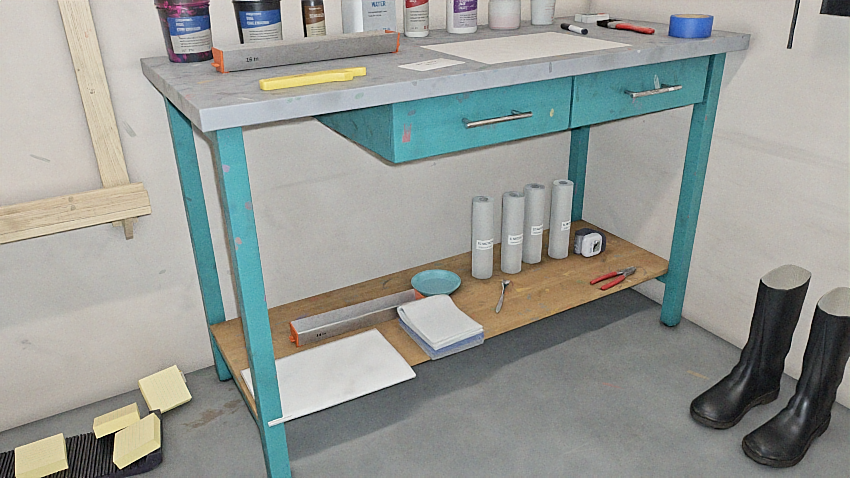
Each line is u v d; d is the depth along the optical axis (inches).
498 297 73.59
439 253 87.43
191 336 73.37
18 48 55.55
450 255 88.54
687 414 66.77
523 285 75.98
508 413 67.43
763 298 63.01
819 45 61.38
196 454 62.93
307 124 71.29
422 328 64.59
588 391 70.41
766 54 66.04
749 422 65.51
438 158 81.77
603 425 65.52
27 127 57.98
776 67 65.46
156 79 53.87
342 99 46.01
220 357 71.51
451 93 50.44
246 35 59.77
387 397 70.14
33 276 62.68
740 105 69.84
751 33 66.91
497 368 74.44
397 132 51.06
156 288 69.30
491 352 77.31
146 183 64.90
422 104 51.30
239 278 48.78
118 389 71.22
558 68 54.94
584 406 68.20
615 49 59.16
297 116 44.77
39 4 55.19
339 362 62.30
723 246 75.84
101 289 66.40
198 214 64.49
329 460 61.87
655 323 82.32
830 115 61.98
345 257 80.04
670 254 78.19
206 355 75.19
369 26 63.39
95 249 64.69
